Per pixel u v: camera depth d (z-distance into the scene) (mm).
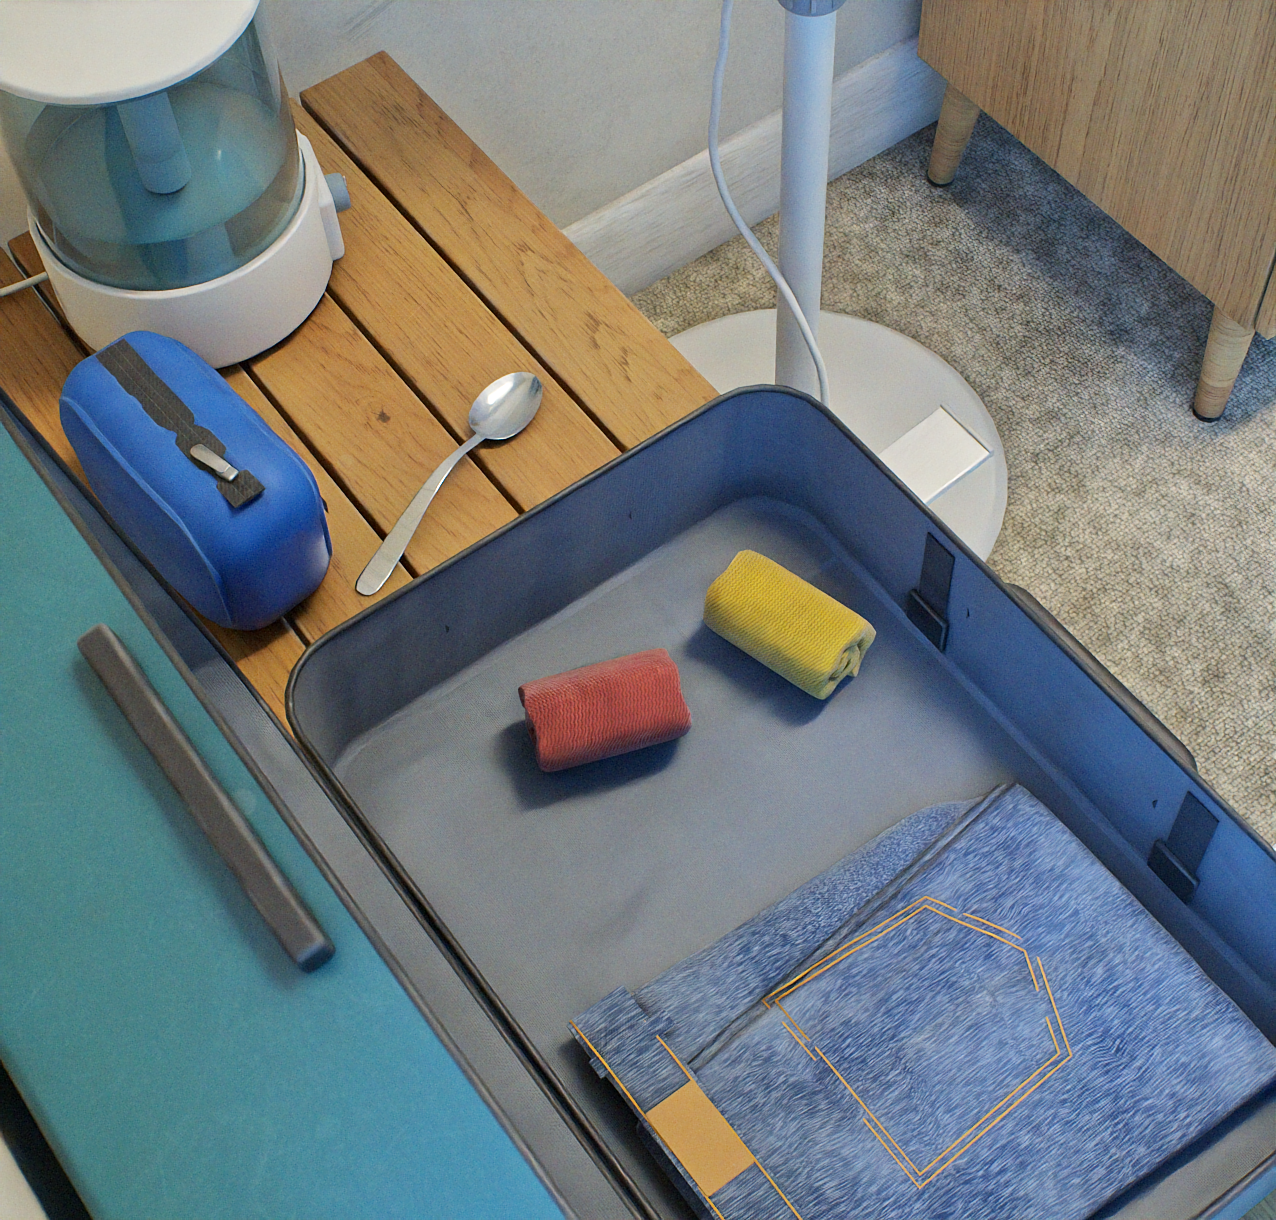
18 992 603
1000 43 1764
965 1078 1005
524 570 1133
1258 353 1869
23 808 631
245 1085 578
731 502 1223
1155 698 1676
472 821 1118
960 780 1121
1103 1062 1009
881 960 1044
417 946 958
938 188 1996
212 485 1105
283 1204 560
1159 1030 1011
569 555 1152
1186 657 1696
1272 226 1592
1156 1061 1004
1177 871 1052
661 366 1294
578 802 1122
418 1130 563
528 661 1173
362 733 1147
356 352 1309
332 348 1312
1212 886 1041
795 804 1117
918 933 1052
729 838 1107
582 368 1295
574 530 1136
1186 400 1842
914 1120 994
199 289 1230
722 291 1933
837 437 1131
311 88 1444
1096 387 1854
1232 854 1004
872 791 1119
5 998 603
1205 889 1049
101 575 665
